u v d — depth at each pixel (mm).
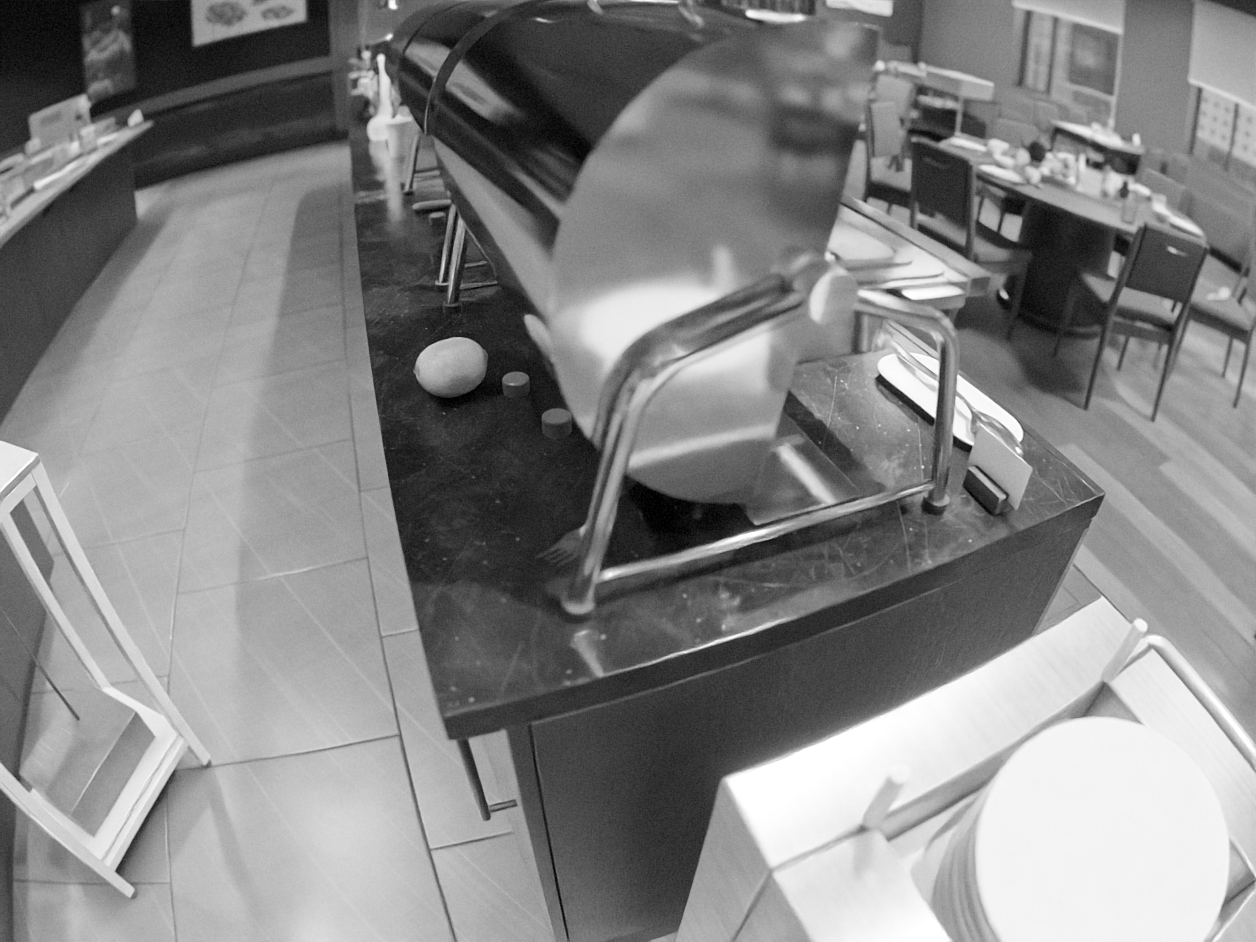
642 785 718
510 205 568
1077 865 396
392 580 1891
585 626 626
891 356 1008
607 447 551
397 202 1647
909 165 6091
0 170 3012
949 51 7820
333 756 1434
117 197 4376
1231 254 4885
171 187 5904
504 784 962
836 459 827
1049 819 436
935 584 704
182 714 1464
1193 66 4535
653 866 878
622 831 773
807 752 540
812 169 498
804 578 674
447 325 1092
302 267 3757
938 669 835
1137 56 5179
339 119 6601
